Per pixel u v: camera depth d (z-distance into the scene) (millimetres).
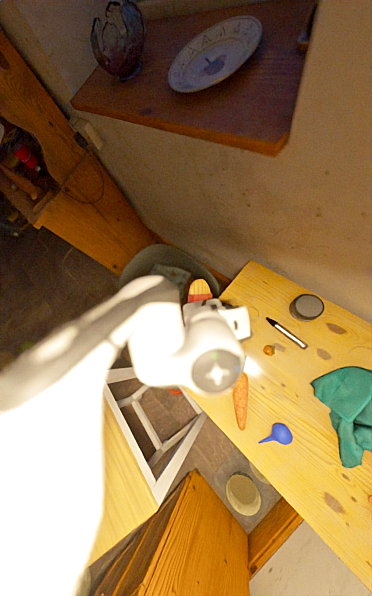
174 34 512
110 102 542
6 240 2733
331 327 569
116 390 1462
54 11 526
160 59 504
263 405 580
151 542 772
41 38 537
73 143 861
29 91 686
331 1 187
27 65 695
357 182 298
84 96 615
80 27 574
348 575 548
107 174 1034
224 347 225
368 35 189
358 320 550
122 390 1444
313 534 717
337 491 476
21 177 849
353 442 442
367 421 450
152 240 1601
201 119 386
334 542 456
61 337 163
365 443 439
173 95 442
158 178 731
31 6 497
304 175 345
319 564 629
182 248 1349
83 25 575
